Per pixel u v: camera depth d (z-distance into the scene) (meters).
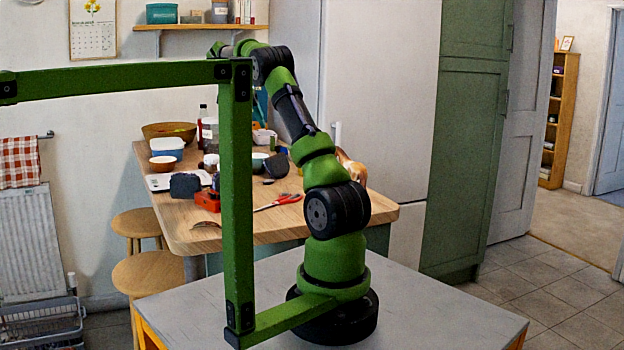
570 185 4.619
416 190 2.151
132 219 1.895
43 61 1.848
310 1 1.824
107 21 1.924
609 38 3.970
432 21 1.940
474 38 2.188
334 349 0.734
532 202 3.449
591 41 4.169
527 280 2.736
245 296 0.609
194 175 1.355
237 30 2.117
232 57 0.522
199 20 1.981
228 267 0.598
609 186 4.566
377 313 0.789
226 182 0.563
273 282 0.946
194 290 0.897
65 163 2.015
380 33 1.840
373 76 1.880
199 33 2.146
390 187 2.075
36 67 1.840
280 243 1.384
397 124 1.999
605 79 4.090
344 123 1.878
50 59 1.860
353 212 0.728
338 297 0.737
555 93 4.665
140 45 2.035
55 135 1.960
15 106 1.839
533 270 2.866
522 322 0.800
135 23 1.995
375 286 0.942
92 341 2.010
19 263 1.954
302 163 0.778
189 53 2.152
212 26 1.974
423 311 0.849
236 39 2.237
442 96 2.188
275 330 0.658
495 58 2.278
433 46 1.978
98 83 0.421
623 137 4.467
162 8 1.876
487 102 2.341
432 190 2.319
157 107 2.153
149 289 1.359
